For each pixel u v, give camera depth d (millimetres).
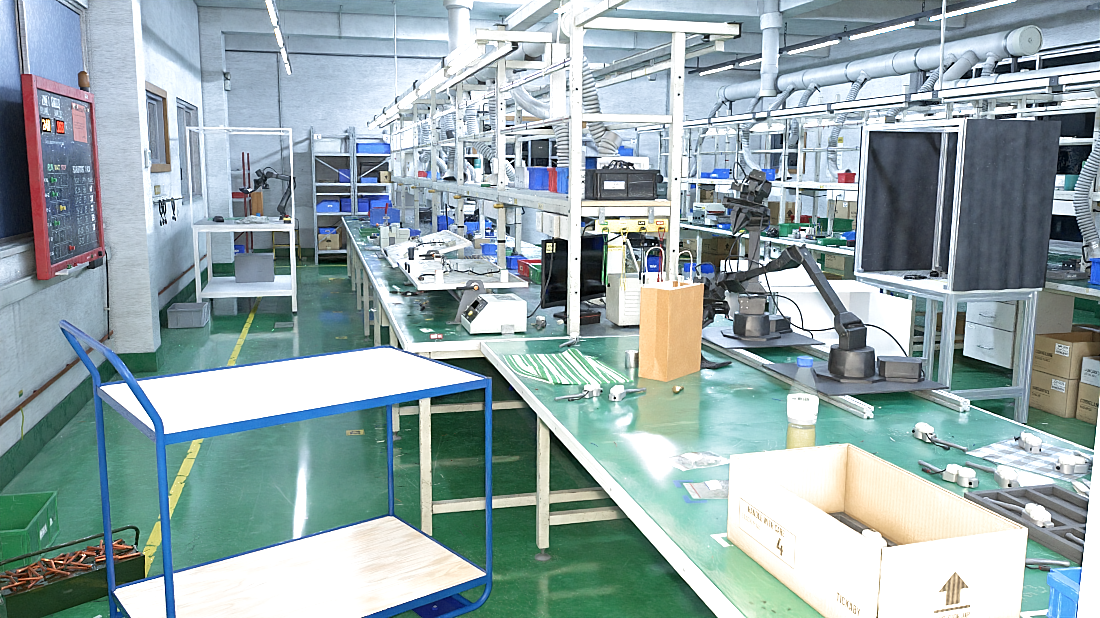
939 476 1872
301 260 13685
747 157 9489
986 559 1206
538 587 3085
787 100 14971
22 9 4641
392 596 2524
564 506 3824
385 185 13210
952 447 2068
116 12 5877
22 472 4201
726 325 3656
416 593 2543
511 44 3633
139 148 6033
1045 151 4784
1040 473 1890
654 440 2106
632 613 2909
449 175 7707
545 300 3681
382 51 13992
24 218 4683
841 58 13403
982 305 5740
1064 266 5739
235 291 8590
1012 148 4721
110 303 6133
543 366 2862
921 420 2289
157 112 8668
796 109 8053
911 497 1434
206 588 2564
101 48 5887
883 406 2422
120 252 6101
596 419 2279
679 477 1855
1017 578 1228
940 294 4865
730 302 5342
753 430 2192
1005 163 4726
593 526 3613
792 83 9623
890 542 1466
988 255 4784
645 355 2727
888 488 1487
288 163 13979
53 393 4810
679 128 3403
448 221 8909
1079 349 5181
